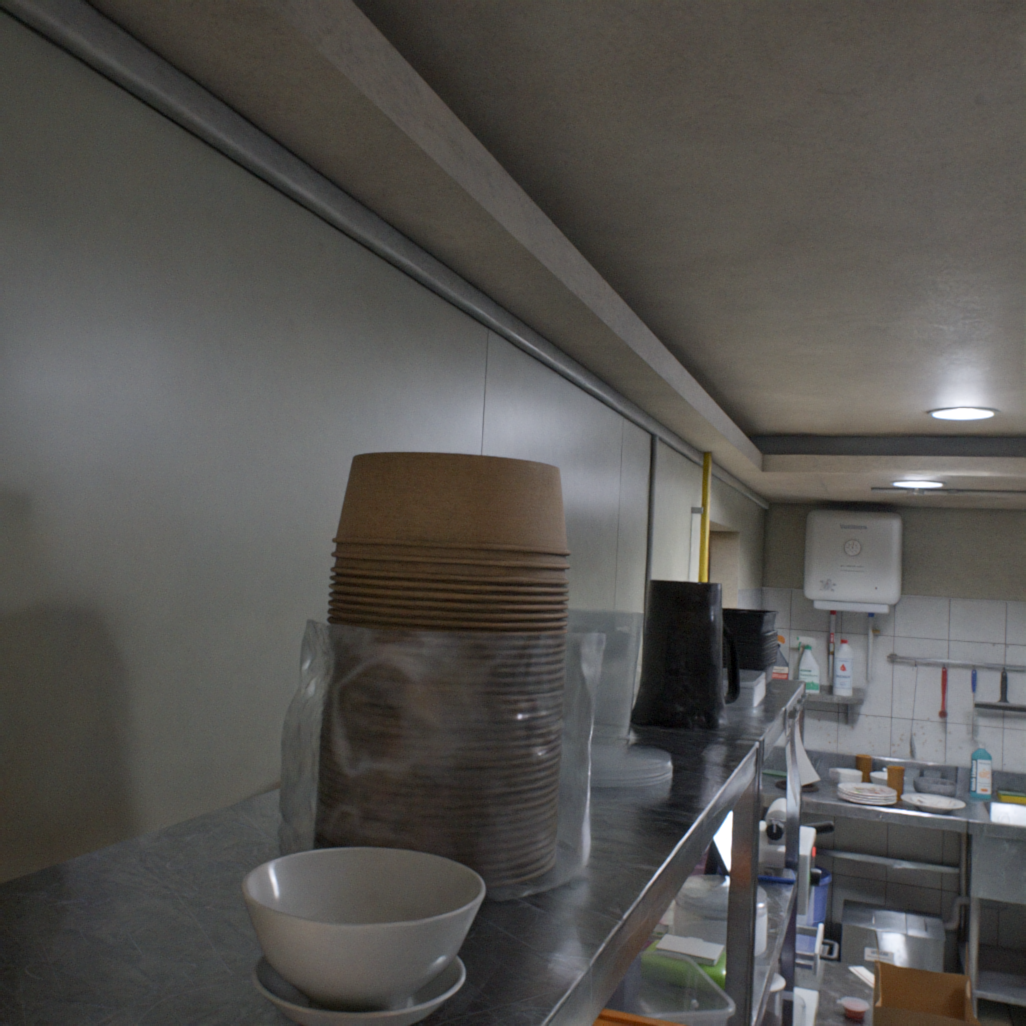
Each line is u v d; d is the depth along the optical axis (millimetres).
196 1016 472
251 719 978
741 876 1315
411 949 430
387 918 514
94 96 761
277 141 961
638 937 674
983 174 1314
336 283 1103
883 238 1577
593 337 1706
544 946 582
